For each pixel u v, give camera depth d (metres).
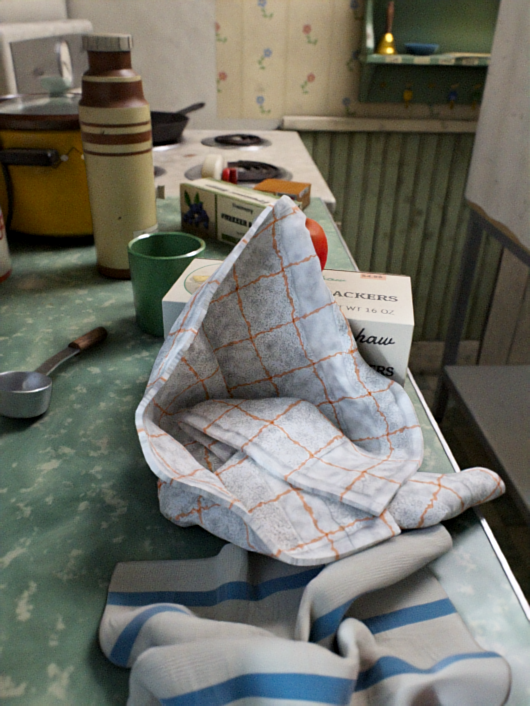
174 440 0.428
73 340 0.637
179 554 0.390
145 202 0.747
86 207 0.856
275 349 0.480
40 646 0.332
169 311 0.487
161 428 0.474
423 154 1.926
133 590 0.363
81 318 0.682
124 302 0.722
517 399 1.786
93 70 0.677
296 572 0.378
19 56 1.063
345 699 0.275
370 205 1.999
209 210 0.914
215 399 0.485
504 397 1.794
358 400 0.476
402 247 2.080
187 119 1.625
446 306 2.202
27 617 0.347
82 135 0.709
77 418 0.517
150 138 0.728
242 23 1.723
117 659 0.315
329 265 0.843
